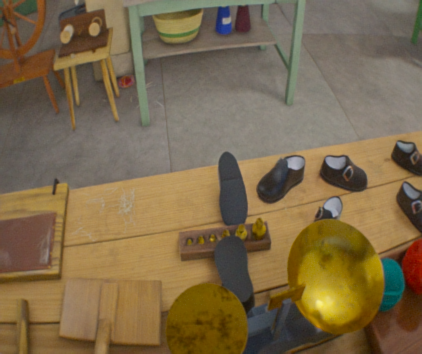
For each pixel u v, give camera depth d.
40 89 2.502
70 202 0.794
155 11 1.765
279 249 0.721
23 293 0.637
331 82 2.507
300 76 2.539
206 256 0.704
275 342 0.514
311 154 0.892
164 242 0.733
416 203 0.721
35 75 2.090
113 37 2.347
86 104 2.347
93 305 0.614
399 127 2.210
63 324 0.583
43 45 2.974
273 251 0.718
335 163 0.841
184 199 0.804
